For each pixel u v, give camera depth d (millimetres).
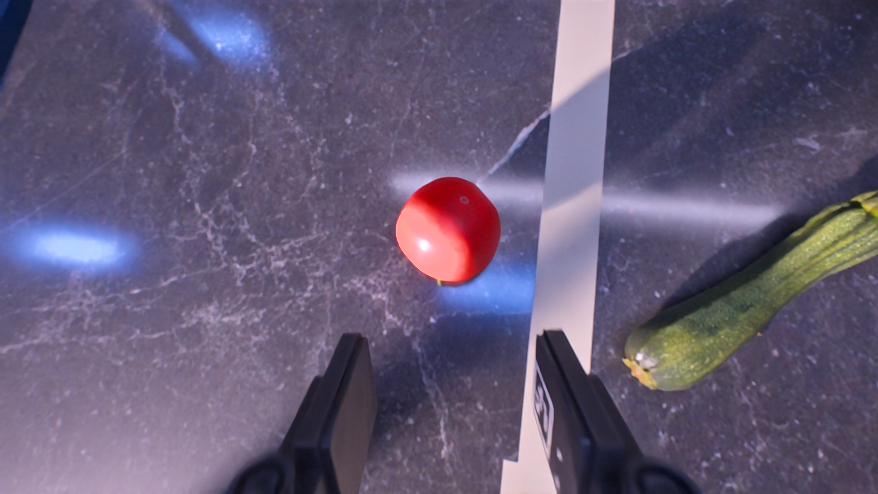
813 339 206
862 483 192
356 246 253
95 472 250
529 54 261
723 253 221
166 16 314
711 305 190
